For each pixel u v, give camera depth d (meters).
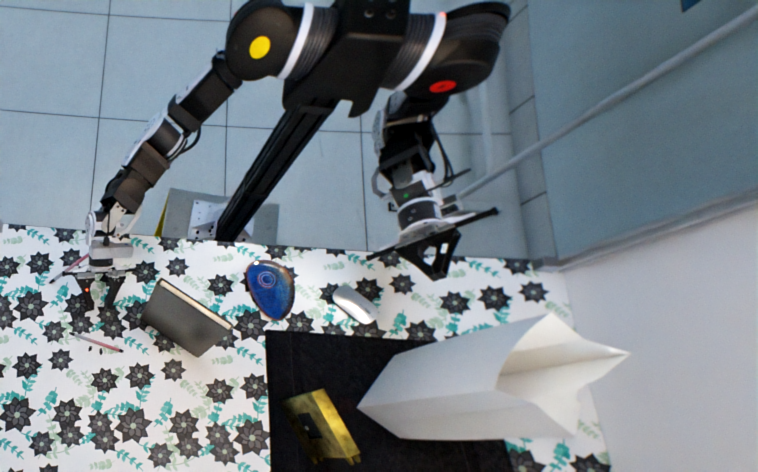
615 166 1.758
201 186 2.074
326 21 0.763
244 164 2.104
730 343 0.912
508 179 2.071
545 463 1.041
